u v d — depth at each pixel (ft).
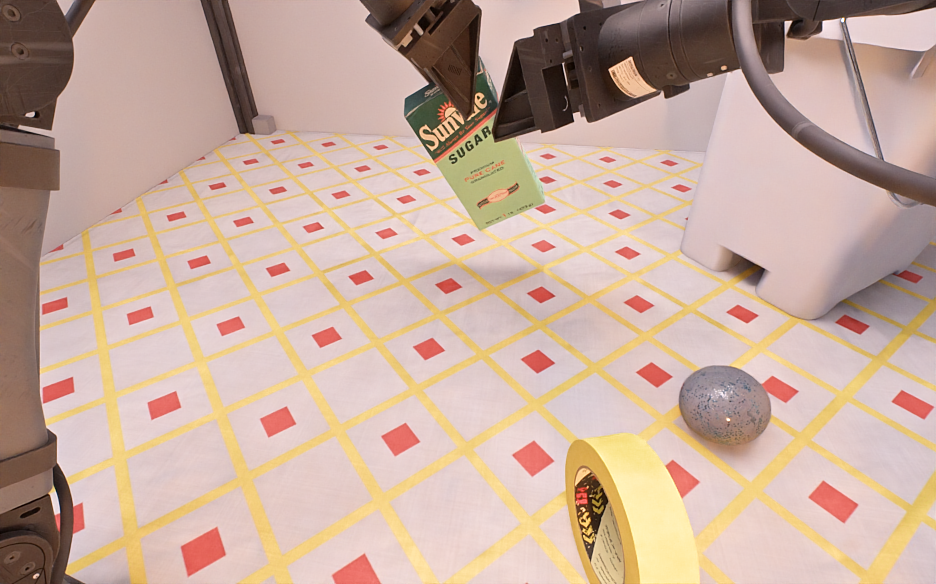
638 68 1.064
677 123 3.252
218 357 1.740
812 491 1.304
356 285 2.092
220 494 1.311
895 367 1.672
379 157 3.305
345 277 2.142
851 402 1.549
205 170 3.145
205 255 2.301
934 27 1.209
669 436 1.450
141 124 2.799
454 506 1.278
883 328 1.837
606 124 3.335
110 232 2.489
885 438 1.438
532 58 1.106
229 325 1.883
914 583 1.118
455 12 1.253
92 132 2.497
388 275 2.152
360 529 1.230
